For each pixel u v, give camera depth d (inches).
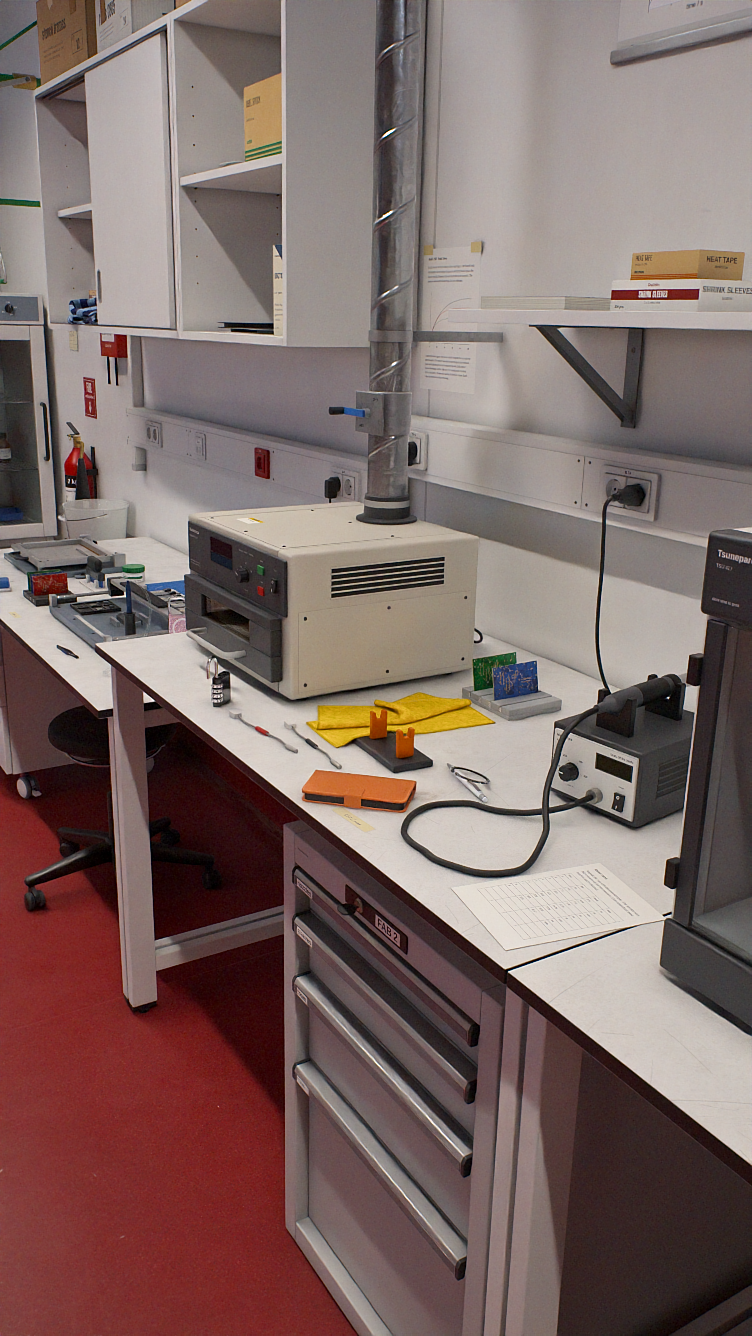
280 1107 90.40
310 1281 74.18
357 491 105.79
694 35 68.66
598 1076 56.09
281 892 124.05
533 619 91.01
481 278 90.50
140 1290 73.20
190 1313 71.60
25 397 202.79
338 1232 72.79
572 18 77.81
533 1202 49.86
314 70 87.86
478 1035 53.17
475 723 74.98
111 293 128.01
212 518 86.91
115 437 173.11
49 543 150.04
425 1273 63.08
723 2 66.89
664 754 59.58
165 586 135.37
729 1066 41.03
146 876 98.40
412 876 54.46
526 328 86.63
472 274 91.04
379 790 62.53
